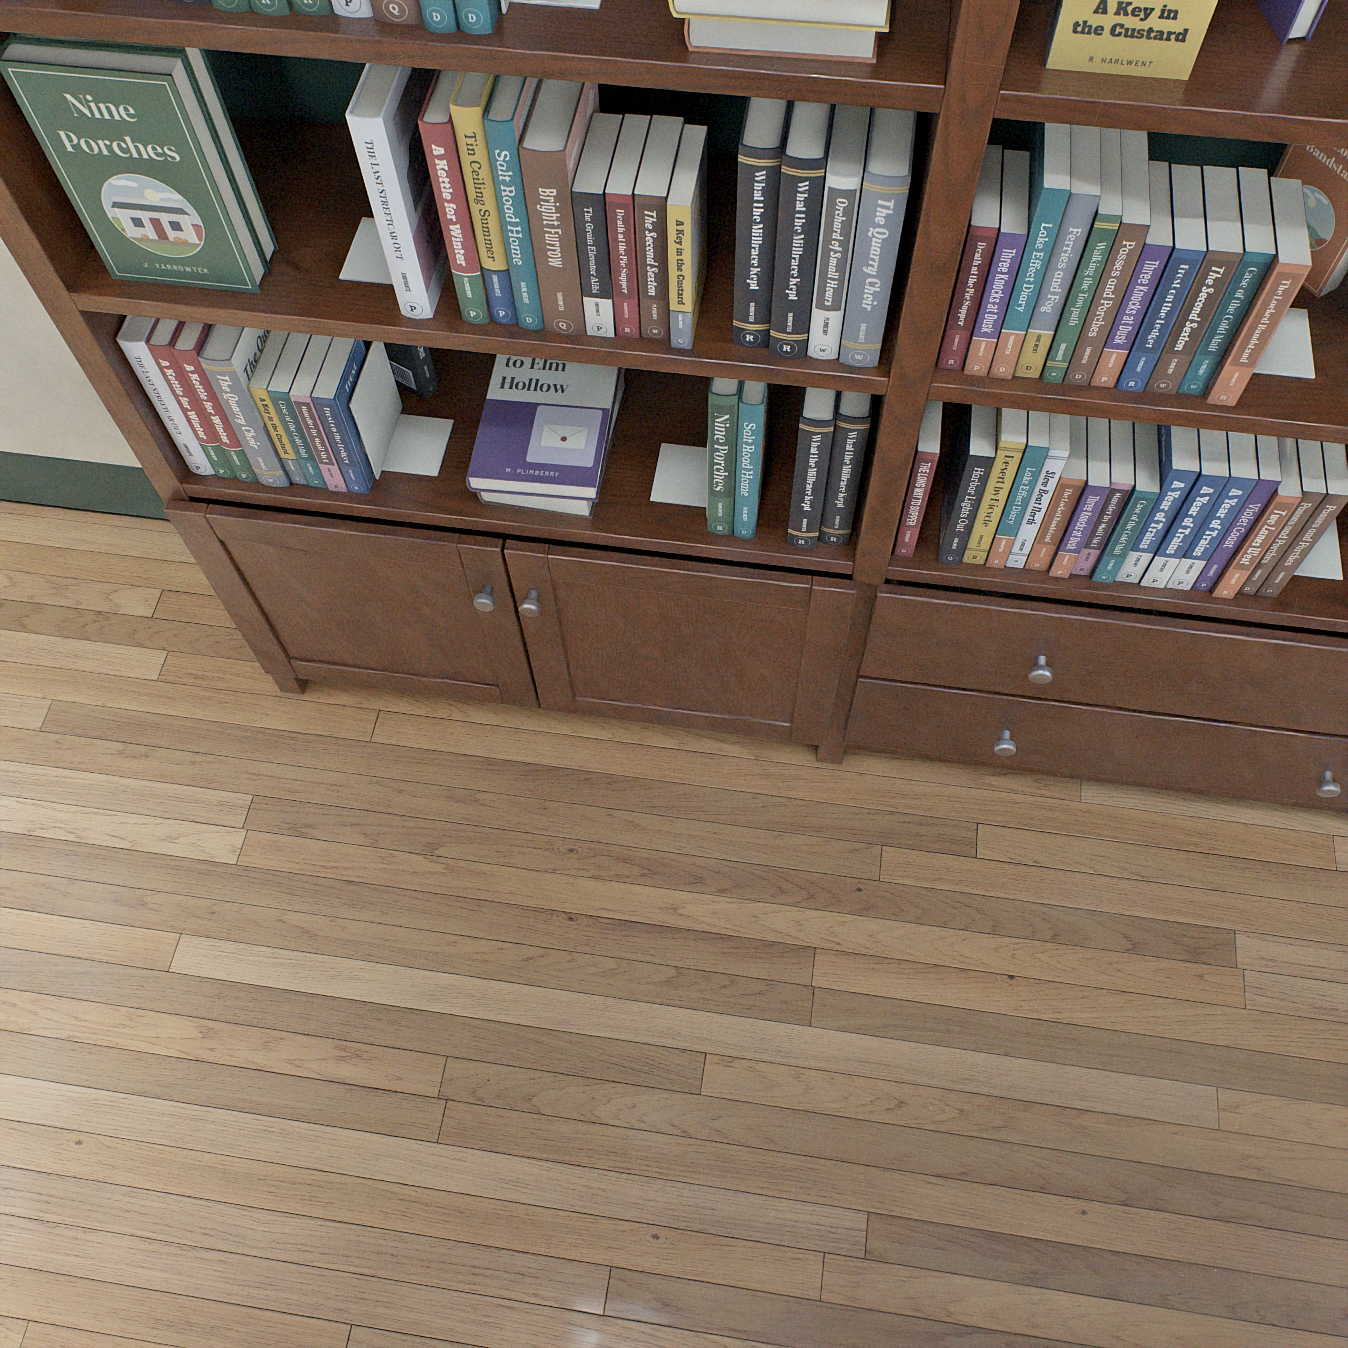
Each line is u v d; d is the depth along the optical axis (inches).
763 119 42.12
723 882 74.97
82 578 85.98
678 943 73.21
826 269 44.98
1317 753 66.82
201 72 44.55
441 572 64.49
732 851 75.89
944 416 63.59
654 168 44.15
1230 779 70.83
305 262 51.76
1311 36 37.91
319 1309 64.25
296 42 39.31
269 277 51.37
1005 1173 66.97
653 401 64.30
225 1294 64.64
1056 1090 68.98
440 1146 67.98
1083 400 47.78
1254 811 76.73
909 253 45.39
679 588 61.99
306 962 72.94
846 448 53.61
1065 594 58.98
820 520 57.93
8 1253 65.69
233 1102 69.22
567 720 80.29
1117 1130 67.95
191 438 60.00
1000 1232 65.64
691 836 76.39
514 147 42.44
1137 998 71.35
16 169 46.93
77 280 51.42
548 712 80.58
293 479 61.80
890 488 54.09
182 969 72.83
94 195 47.61
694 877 75.15
